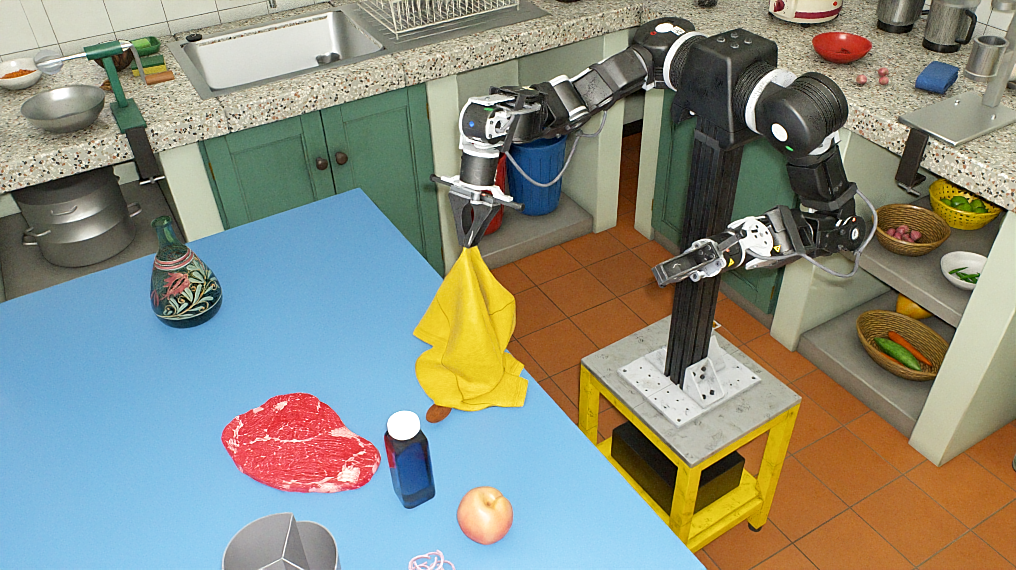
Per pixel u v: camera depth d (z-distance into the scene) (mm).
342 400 1403
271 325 1565
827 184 1252
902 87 1983
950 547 1953
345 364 1474
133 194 2519
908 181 1845
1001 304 1811
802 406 2322
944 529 1993
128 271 1715
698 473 1624
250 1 2465
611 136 2790
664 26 1395
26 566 1165
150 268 1722
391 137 2334
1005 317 1814
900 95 1949
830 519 2025
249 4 2468
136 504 1244
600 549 1159
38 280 2185
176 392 1430
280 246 1771
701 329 1634
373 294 1630
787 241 1231
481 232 1275
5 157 1838
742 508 1898
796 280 2366
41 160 1849
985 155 1718
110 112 2003
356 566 1149
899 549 1953
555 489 1243
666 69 1363
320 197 2313
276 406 1373
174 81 2137
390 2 2233
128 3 2298
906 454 2177
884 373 2311
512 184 2949
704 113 1319
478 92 3079
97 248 2210
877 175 2189
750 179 2380
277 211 2275
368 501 1236
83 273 2204
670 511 1854
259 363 1482
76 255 2197
